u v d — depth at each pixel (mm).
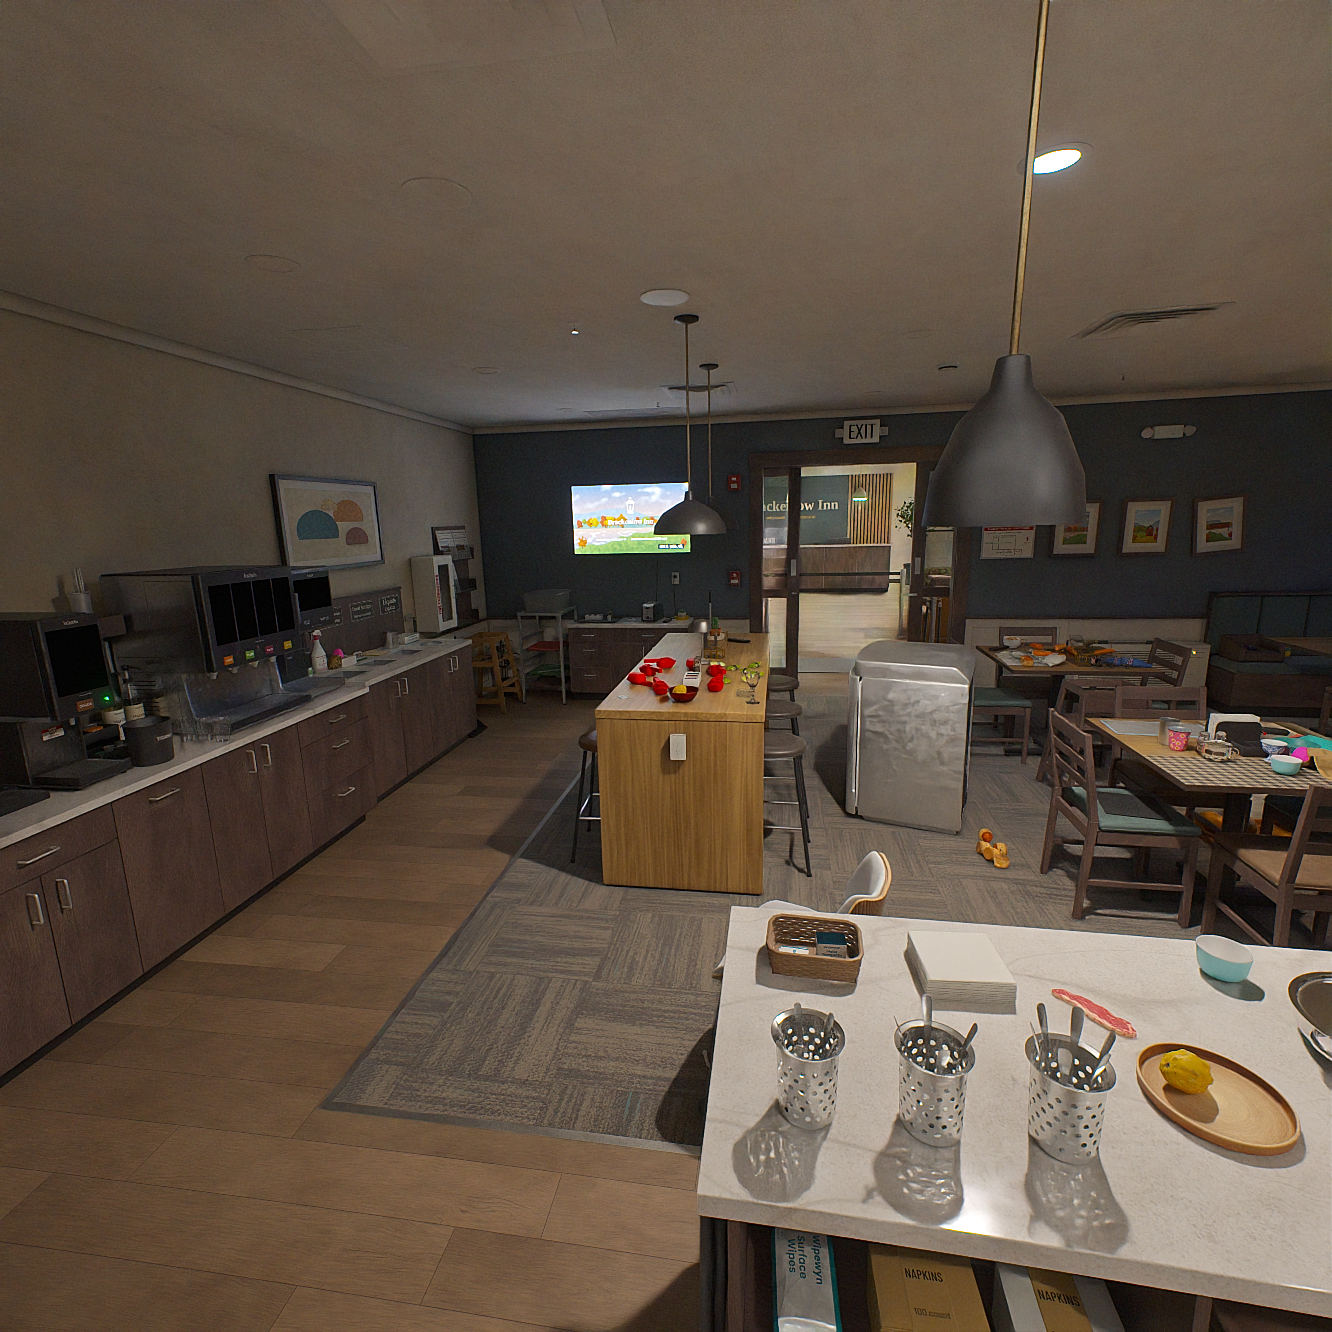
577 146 1804
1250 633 6138
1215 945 1451
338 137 1746
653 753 3260
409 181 1962
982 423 1009
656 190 2051
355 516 5069
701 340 3785
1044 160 1943
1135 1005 1339
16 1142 2123
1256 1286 876
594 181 1989
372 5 1295
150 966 2749
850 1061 1214
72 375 3101
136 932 2688
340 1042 2466
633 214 2207
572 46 1421
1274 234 2565
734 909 1684
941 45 1462
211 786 3021
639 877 3406
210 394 3828
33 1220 1886
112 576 3100
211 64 1473
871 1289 1167
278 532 4324
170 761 2871
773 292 3007
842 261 2665
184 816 2889
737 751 3190
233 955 2984
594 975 2781
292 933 3129
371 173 1923
